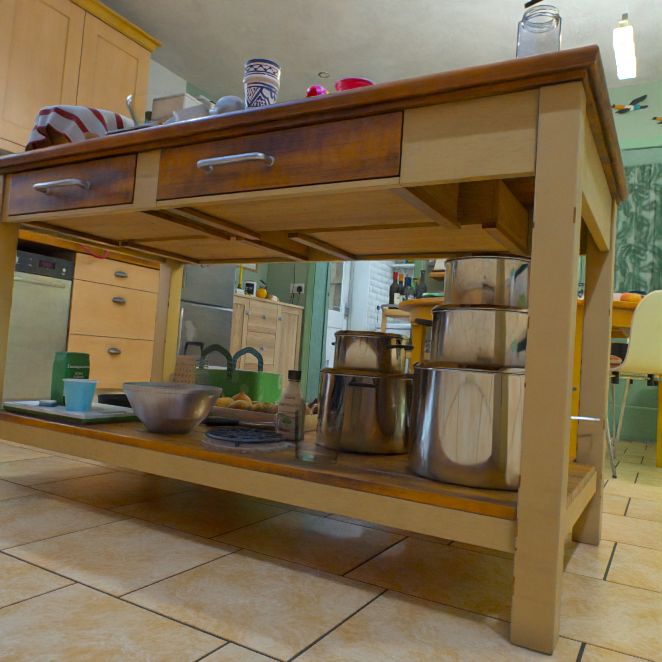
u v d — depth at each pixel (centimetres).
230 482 117.4
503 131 94.9
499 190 132.8
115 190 140.1
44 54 316.2
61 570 103.8
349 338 137.5
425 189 115.2
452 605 101.0
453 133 99.1
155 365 220.0
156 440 129.9
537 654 85.2
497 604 102.6
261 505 158.9
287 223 147.7
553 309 88.4
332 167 110.3
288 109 113.3
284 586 104.1
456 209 132.0
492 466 102.0
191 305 372.9
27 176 158.3
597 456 143.6
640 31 345.7
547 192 90.2
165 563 111.1
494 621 95.6
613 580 118.7
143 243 191.4
